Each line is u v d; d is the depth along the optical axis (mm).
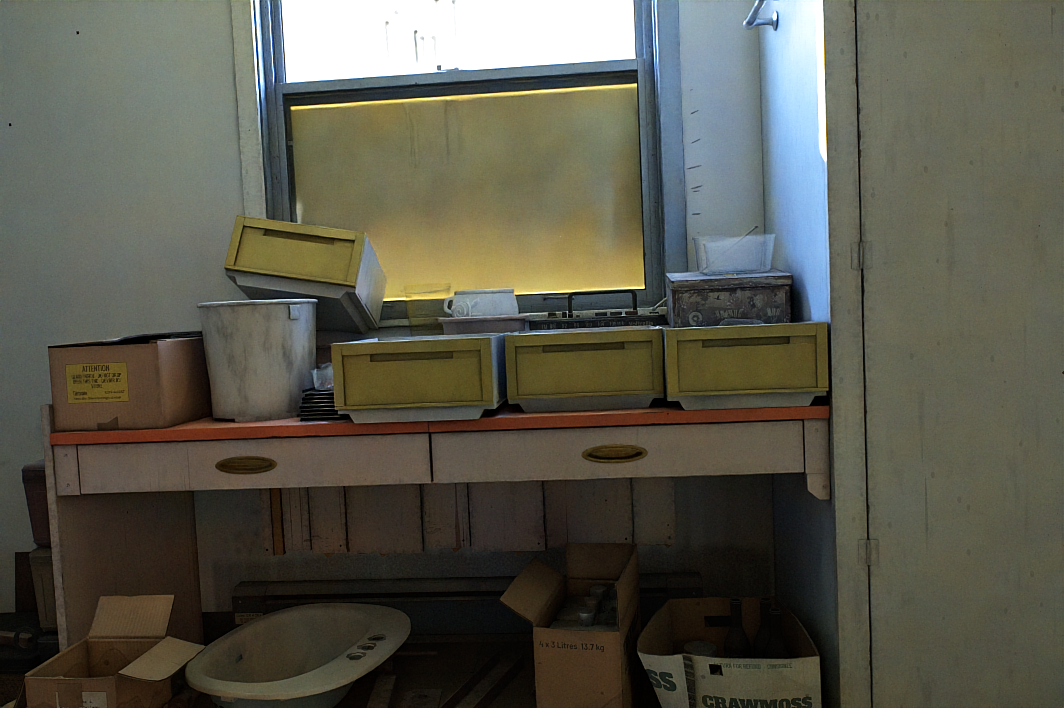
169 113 2333
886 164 1598
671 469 1689
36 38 2349
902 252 1605
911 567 1639
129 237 2363
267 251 1972
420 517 2324
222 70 2314
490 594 2341
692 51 2214
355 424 1724
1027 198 1582
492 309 2034
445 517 2318
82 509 1880
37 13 2345
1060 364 1595
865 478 1636
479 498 2308
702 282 1832
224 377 1819
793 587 2050
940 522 1630
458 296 2068
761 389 1644
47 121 2361
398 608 2299
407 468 1731
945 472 1624
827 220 1616
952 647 1643
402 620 2024
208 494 2391
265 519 2359
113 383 1770
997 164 1582
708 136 2224
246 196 2314
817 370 1630
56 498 1793
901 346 1616
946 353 1610
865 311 1617
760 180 2220
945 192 1592
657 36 2203
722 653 2013
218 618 2408
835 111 1599
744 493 2273
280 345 1827
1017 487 1615
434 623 2294
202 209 2342
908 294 1609
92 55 2340
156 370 1758
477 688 2052
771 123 2081
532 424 1695
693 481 2282
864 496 1638
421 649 2320
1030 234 1585
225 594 2405
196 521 2398
